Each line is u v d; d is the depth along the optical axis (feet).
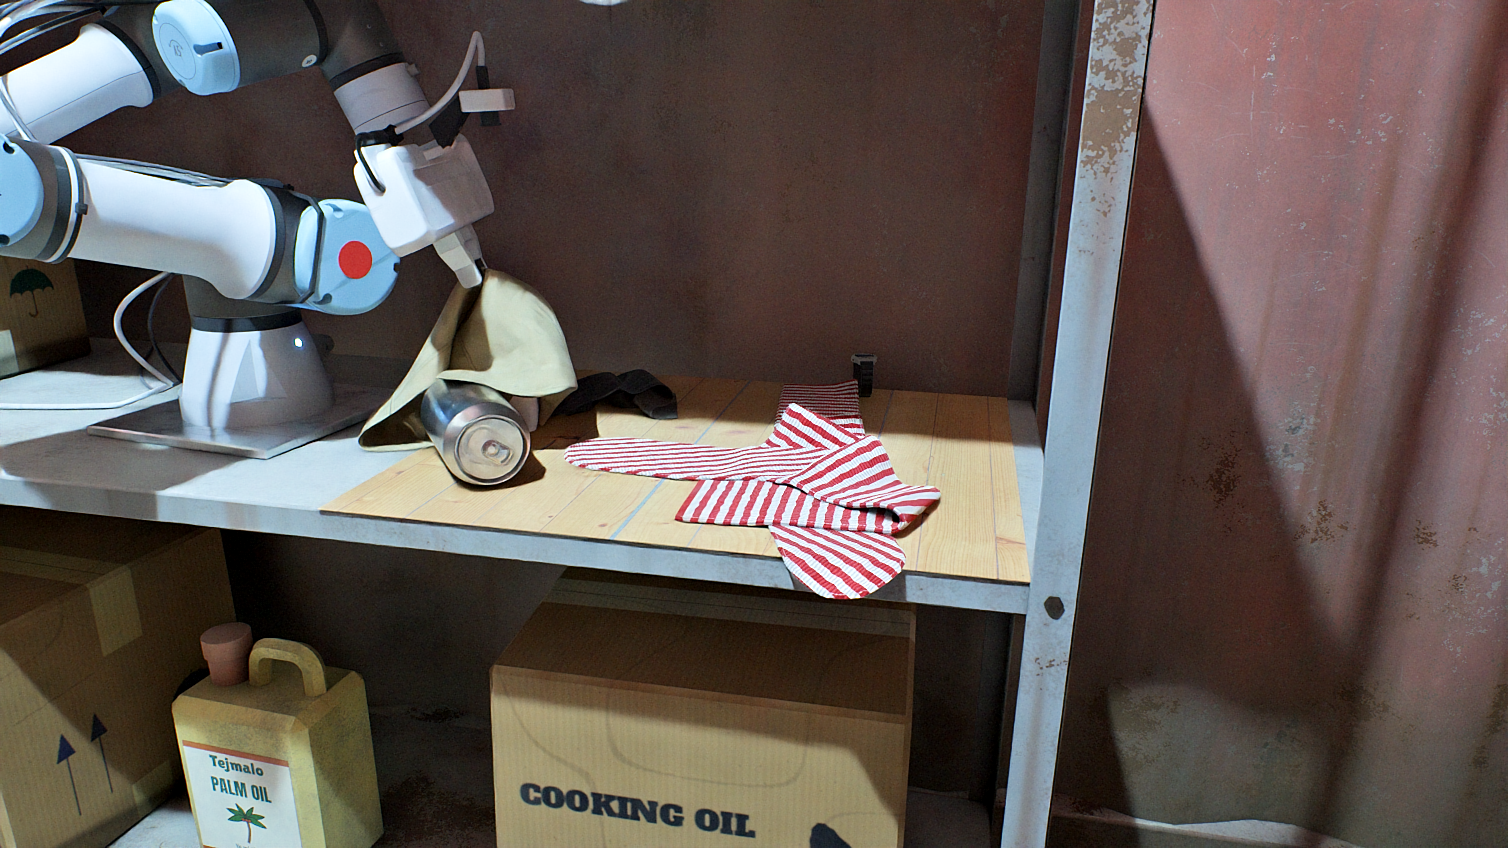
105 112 2.344
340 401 3.014
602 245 3.700
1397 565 3.417
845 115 3.372
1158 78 3.134
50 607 3.157
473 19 3.430
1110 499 3.579
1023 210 3.275
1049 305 3.393
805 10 3.267
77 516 3.841
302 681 3.234
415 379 2.631
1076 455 1.847
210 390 2.721
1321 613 3.564
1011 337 3.413
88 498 2.396
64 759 3.258
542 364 2.593
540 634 2.755
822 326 3.613
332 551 4.271
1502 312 3.077
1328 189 3.080
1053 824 3.905
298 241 2.378
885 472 2.420
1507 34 2.895
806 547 2.058
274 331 2.778
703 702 2.487
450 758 3.975
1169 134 3.163
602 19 3.448
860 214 3.469
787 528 2.158
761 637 2.758
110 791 3.446
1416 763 3.559
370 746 3.373
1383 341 3.244
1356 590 3.504
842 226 3.491
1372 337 3.246
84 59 2.269
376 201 2.327
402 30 3.586
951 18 3.132
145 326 4.144
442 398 2.474
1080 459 1.848
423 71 3.589
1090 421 1.823
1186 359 3.319
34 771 3.155
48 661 3.165
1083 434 1.833
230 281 2.348
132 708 3.505
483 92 2.491
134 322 4.135
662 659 2.637
